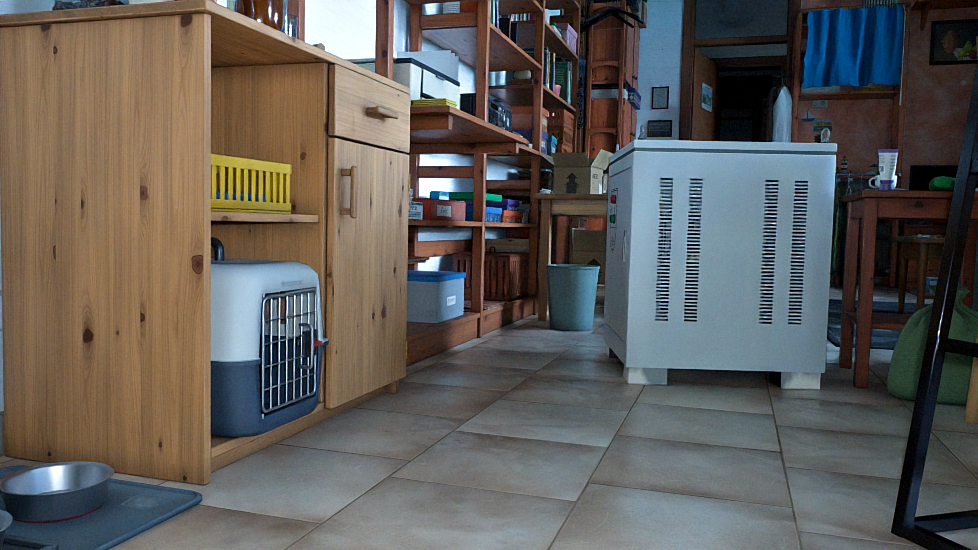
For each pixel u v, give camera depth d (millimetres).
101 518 1124
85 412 1349
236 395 1327
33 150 1353
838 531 1151
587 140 6476
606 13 6341
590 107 6484
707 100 7621
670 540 1104
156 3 1245
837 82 6358
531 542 1086
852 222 2510
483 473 1383
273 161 1643
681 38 7112
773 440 1646
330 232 1623
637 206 2161
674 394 2082
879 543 1111
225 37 1401
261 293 1349
